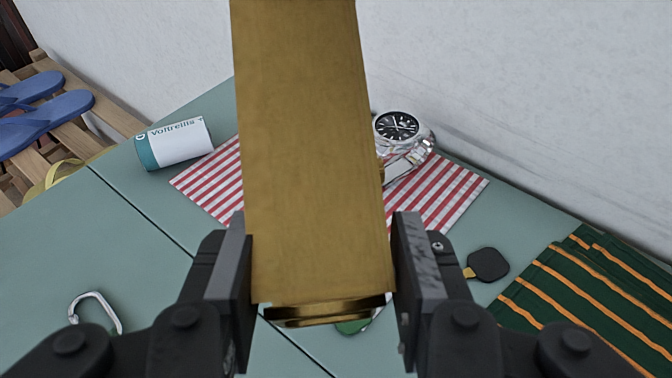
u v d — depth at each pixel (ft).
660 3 0.800
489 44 1.071
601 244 1.094
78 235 1.164
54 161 3.652
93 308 1.026
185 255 1.115
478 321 0.273
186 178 1.279
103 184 1.280
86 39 2.881
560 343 0.265
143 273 1.084
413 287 0.312
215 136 1.401
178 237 1.152
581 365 0.251
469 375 0.245
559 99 1.038
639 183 1.029
